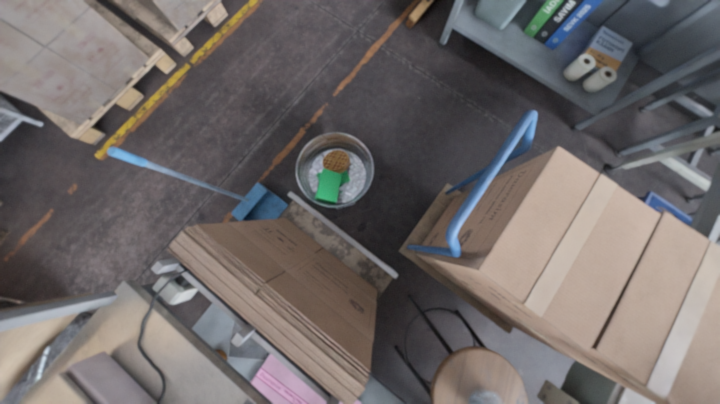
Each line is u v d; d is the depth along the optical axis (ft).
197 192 4.889
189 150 5.060
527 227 1.821
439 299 4.503
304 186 4.589
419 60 5.468
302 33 5.605
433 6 5.751
